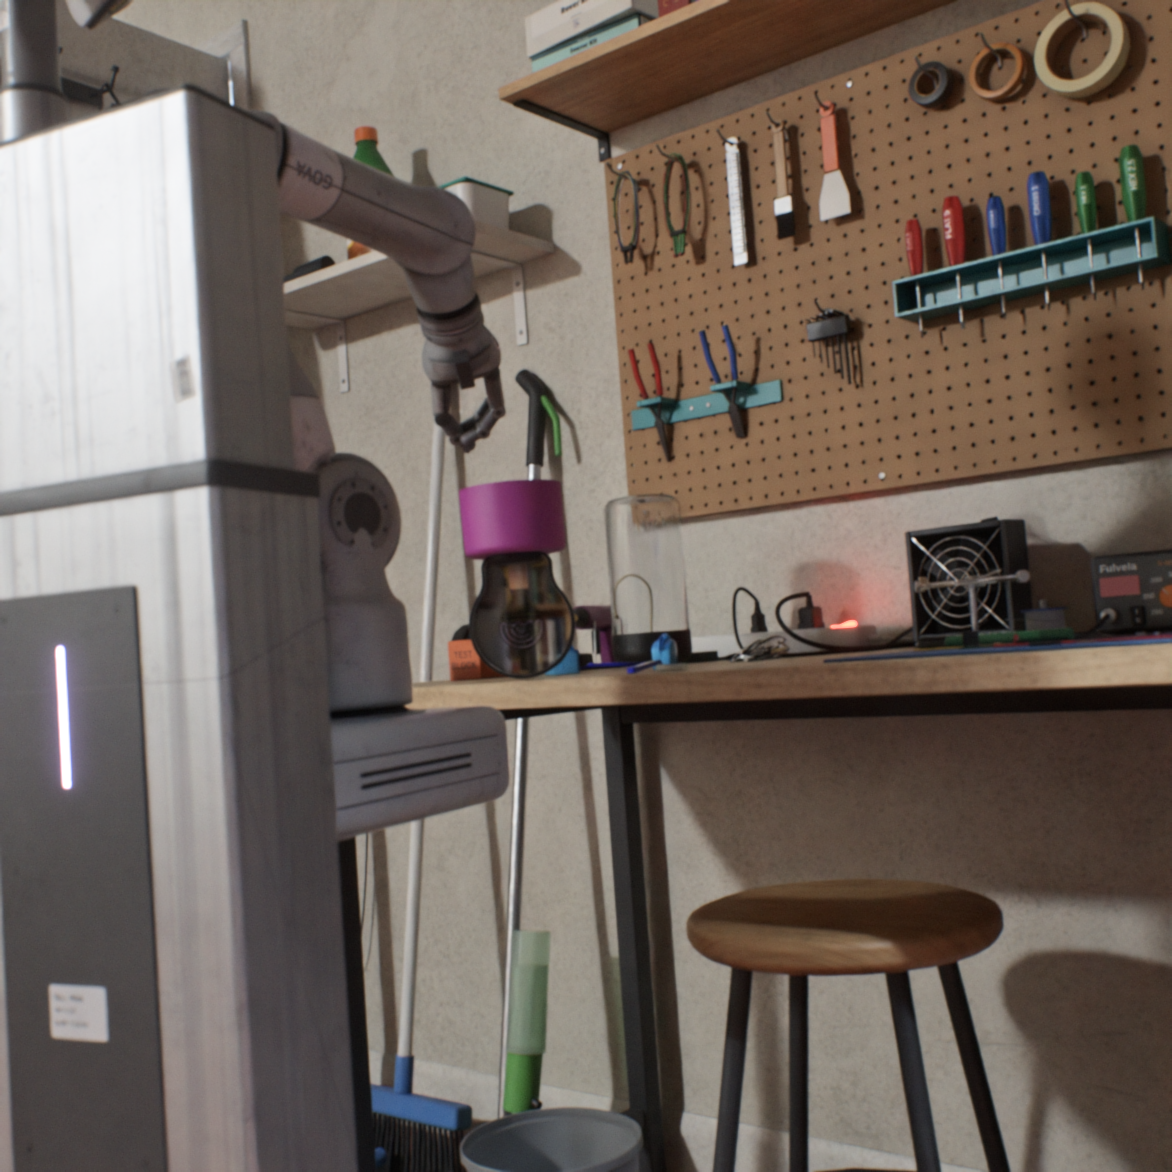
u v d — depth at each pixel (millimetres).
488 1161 1612
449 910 2329
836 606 1854
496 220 2127
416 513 2378
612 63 1851
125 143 850
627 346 2049
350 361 2488
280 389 883
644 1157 1980
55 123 1064
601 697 1302
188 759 801
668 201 1966
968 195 1705
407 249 1174
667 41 1795
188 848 799
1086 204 1574
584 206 2135
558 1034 2173
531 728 2208
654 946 2052
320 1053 840
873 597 1819
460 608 2310
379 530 1071
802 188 1856
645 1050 1985
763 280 1896
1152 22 1564
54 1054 840
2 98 1058
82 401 862
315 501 884
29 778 853
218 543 798
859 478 1803
